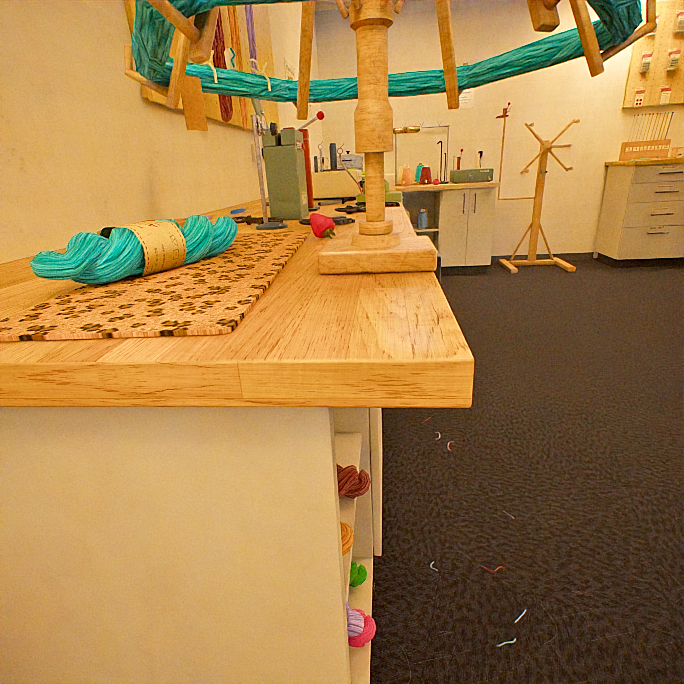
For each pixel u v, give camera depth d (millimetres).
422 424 1737
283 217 1073
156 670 438
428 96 3953
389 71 3910
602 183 4082
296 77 2972
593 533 1198
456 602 1030
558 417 1735
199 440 329
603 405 1802
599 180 4075
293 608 387
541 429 1664
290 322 342
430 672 893
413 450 1582
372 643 952
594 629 959
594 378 2023
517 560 1129
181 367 283
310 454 324
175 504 355
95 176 900
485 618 991
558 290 3386
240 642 410
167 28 306
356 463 809
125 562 385
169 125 1211
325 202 1458
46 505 368
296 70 2976
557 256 4355
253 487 341
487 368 2177
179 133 1268
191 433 327
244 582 381
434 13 3725
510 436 1632
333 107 4058
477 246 3884
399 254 471
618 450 1525
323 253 479
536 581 1071
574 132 3951
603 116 3886
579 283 3540
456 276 3980
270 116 2165
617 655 908
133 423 329
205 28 286
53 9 799
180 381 287
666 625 961
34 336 330
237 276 486
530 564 1116
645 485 1360
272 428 318
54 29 799
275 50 2408
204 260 590
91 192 887
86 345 317
